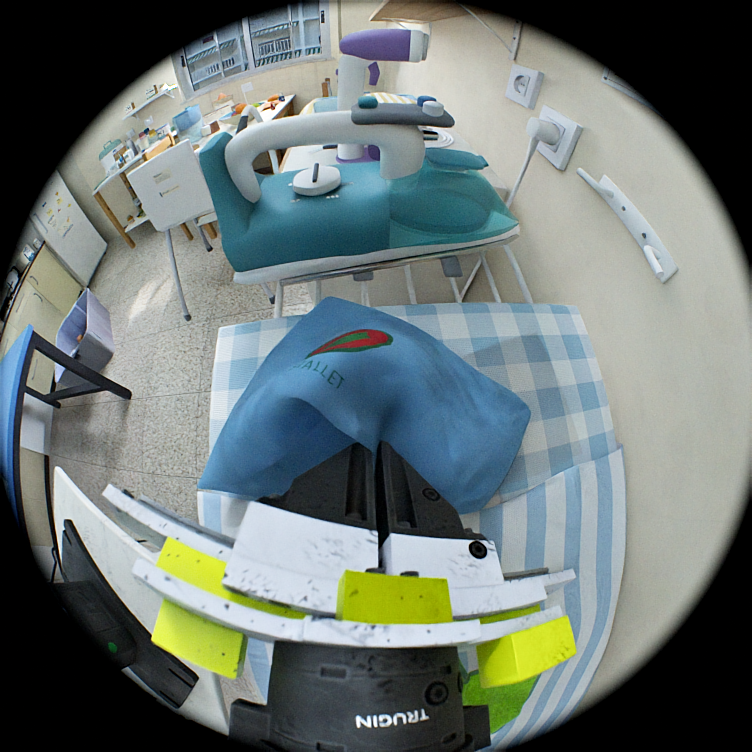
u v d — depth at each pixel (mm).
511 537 165
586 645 112
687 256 95
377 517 103
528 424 195
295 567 61
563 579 82
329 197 188
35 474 617
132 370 1141
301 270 227
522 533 165
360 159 361
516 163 316
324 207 186
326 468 106
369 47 139
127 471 953
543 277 350
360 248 216
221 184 146
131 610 92
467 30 156
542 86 150
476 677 113
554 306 234
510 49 126
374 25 507
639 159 96
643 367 186
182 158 513
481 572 74
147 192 567
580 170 166
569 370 210
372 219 192
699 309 98
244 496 174
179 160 515
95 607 61
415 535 85
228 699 493
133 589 102
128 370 1141
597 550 153
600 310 243
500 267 479
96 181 877
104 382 866
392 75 833
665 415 155
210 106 912
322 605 53
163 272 1381
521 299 427
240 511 167
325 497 90
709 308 85
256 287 1299
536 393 203
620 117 79
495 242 260
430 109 117
